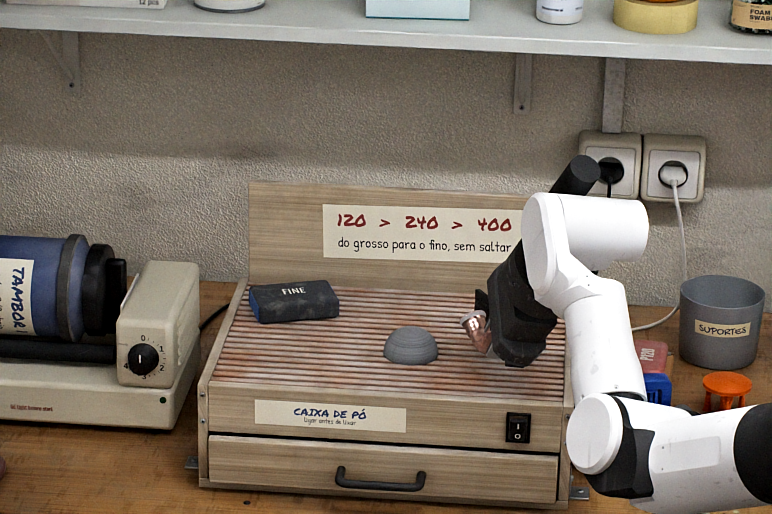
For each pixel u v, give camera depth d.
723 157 2.842
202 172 2.917
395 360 2.416
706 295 2.784
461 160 2.877
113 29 2.618
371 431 2.354
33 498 2.369
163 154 2.912
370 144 2.880
